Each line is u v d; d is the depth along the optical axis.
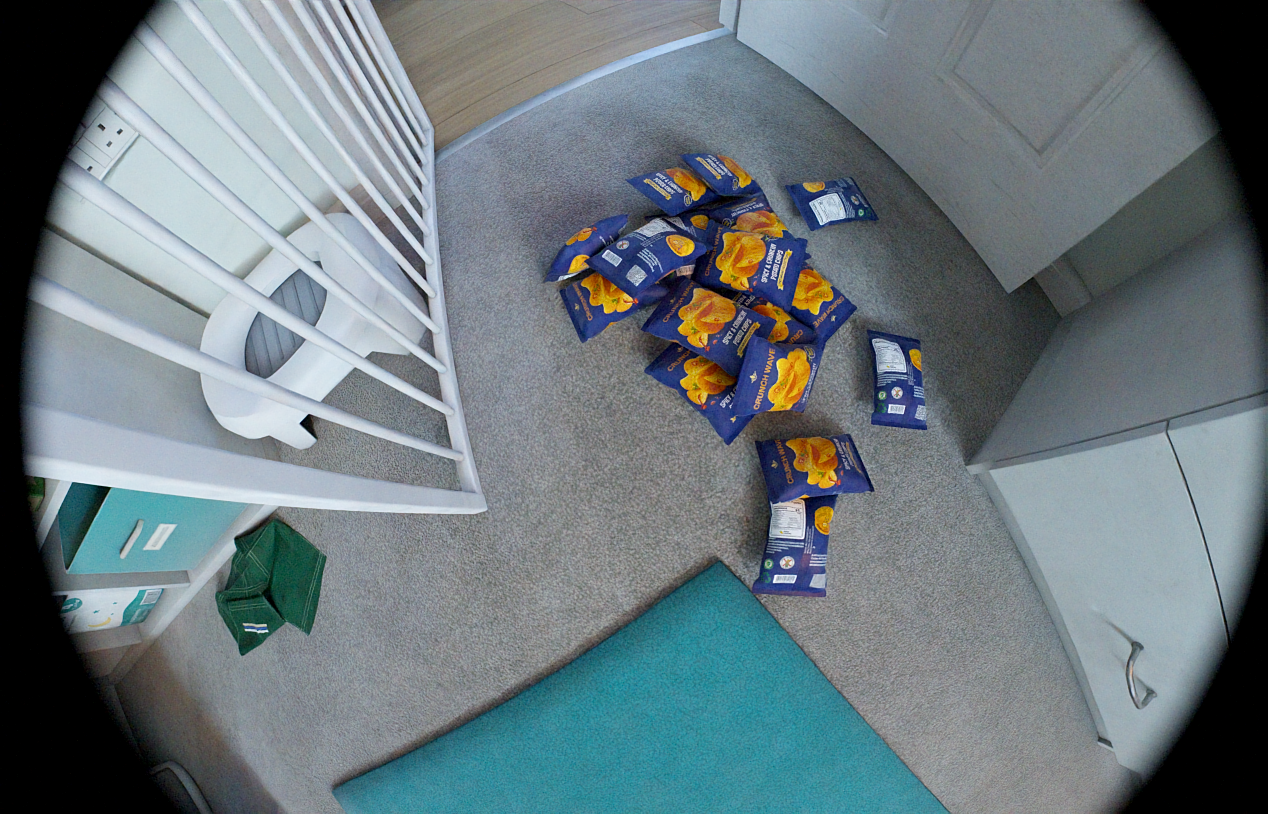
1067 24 0.232
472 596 0.511
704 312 0.514
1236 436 0.122
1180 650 0.190
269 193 0.452
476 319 0.609
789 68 0.738
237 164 0.370
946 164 0.579
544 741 0.448
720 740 0.448
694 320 0.512
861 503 0.537
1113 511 0.275
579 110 0.721
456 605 0.507
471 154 0.699
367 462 0.556
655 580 0.518
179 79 0.105
